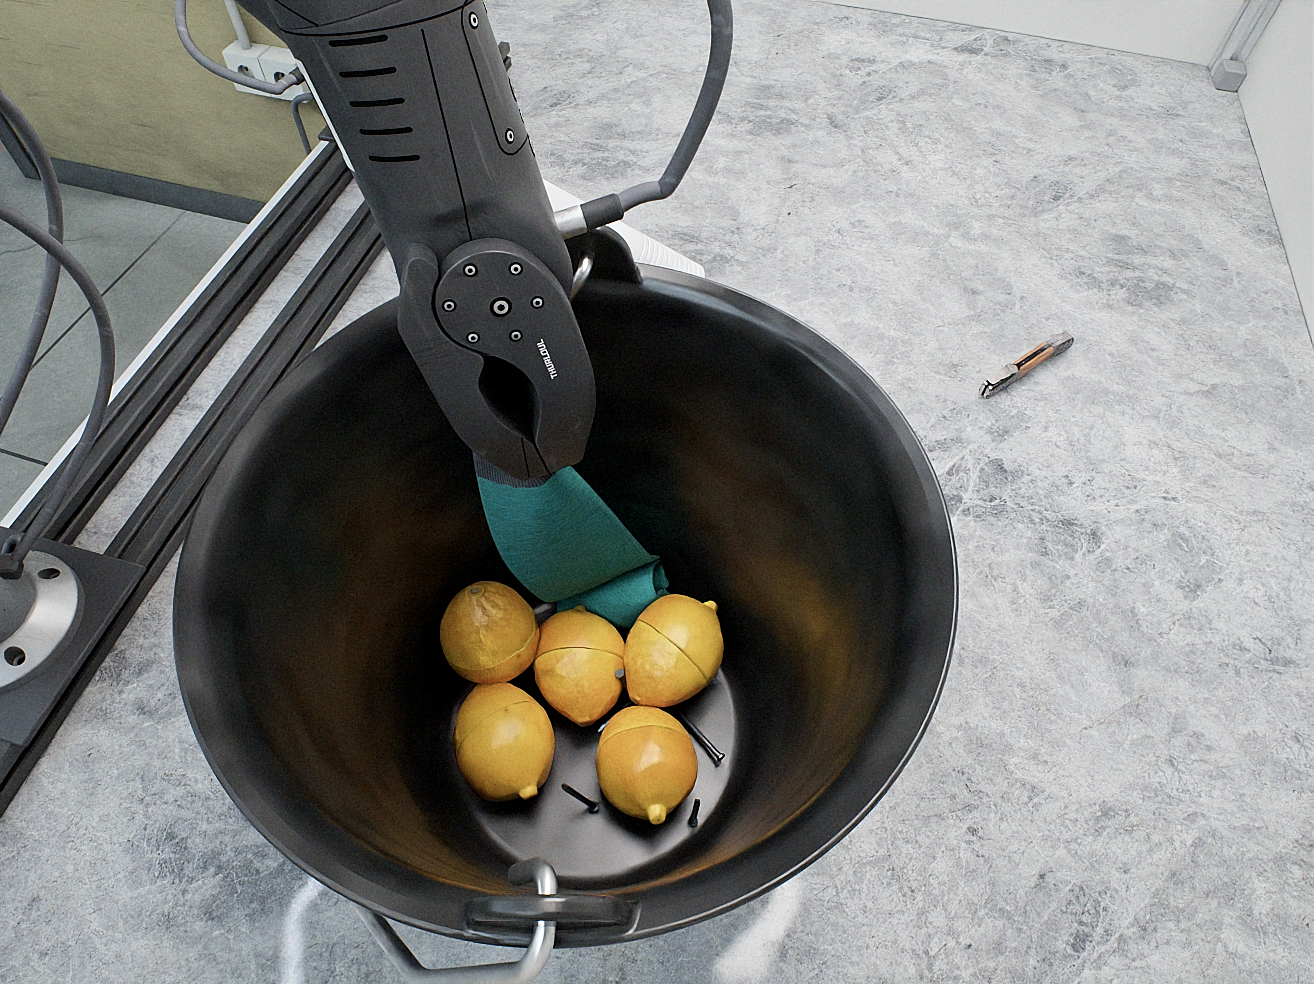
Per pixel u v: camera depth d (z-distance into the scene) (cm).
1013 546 63.8
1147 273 82.7
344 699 40.4
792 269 81.6
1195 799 53.0
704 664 50.2
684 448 48.2
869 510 37.8
